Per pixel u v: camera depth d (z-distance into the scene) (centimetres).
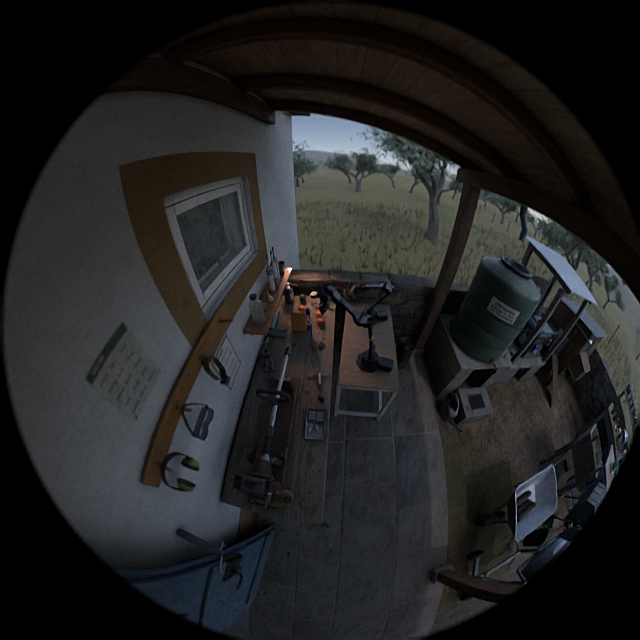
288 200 202.5
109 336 32.0
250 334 137.0
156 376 50.9
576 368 128.7
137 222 36.0
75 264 17.7
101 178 16.1
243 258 124.4
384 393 212.2
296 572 75.2
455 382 181.2
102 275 27.8
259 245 139.6
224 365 100.4
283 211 189.7
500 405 183.2
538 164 33.3
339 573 75.3
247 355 132.4
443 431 173.3
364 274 214.8
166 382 56.0
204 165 58.2
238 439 103.4
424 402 200.8
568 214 30.6
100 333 28.7
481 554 50.4
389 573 70.0
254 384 132.9
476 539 73.8
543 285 161.7
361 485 142.1
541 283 160.7
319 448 102.6
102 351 29.1
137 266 40.6
